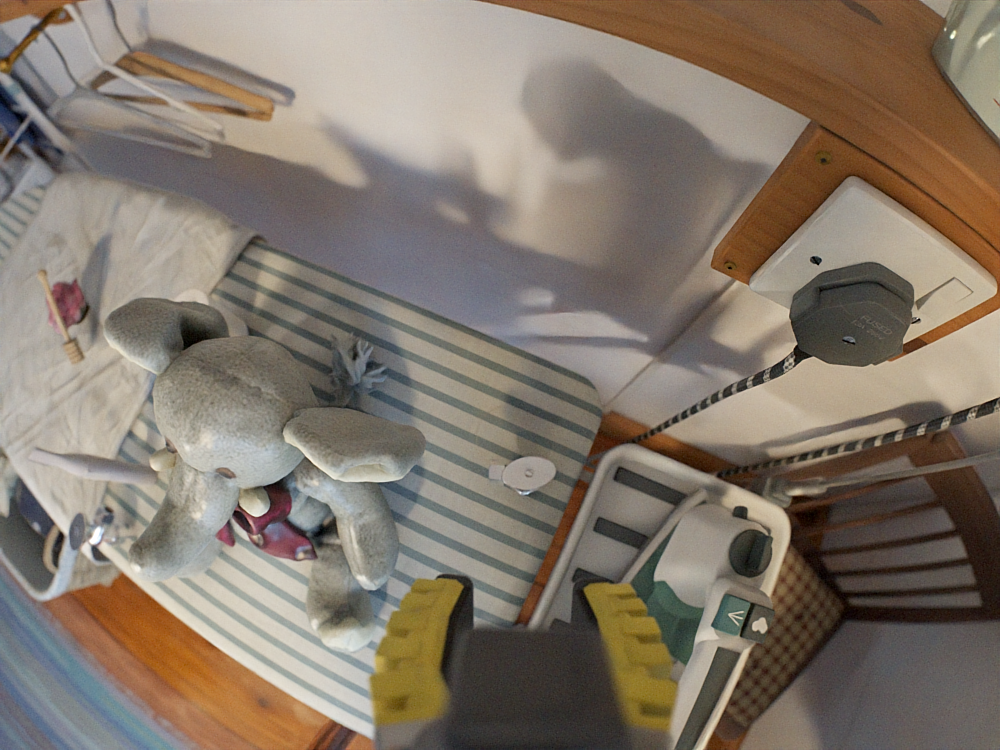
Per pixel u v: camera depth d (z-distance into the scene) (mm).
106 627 1051
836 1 119
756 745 810
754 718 613
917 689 493
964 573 524
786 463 364
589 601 137
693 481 393
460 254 703
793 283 185
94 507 357
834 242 152
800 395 621
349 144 537
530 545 367
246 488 237
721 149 327
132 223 452
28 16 391
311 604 315
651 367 746
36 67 557
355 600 323
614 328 710
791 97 117
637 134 355
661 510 390
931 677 479
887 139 109
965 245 120
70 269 442
